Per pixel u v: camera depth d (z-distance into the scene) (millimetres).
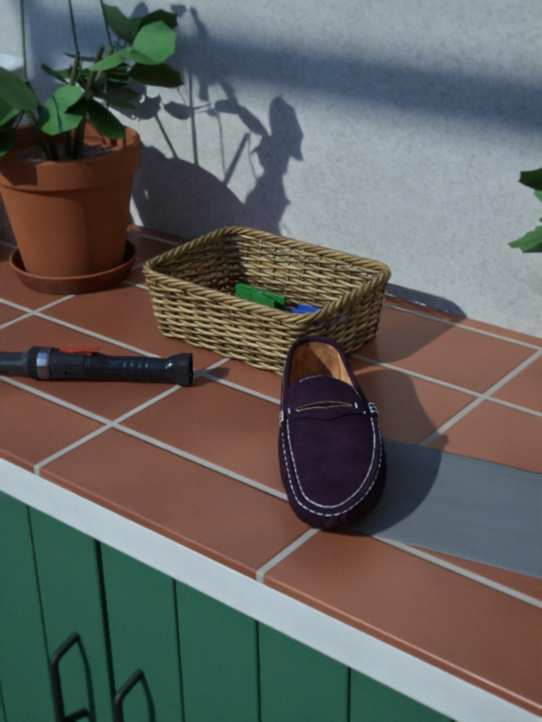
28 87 1347
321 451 1043
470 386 1268
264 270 1464
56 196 1433
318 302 1425
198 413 1227
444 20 1300
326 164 1479
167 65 1441
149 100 1634
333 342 1213
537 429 1183
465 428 1188
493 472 1109
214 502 1077
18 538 1267
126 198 1501
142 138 1671
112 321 1436
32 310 1470
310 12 1409
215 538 1027
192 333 1350
